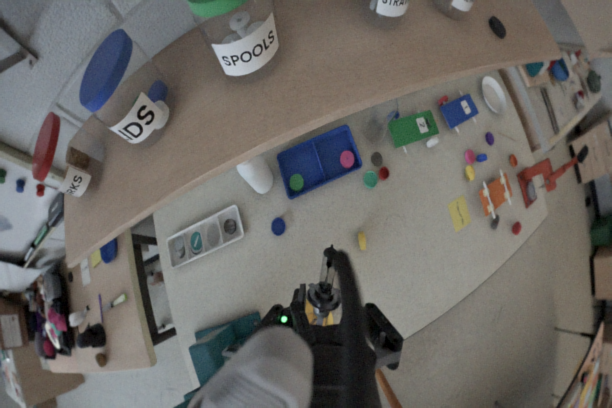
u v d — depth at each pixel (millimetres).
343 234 593
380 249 579
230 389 66
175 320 597
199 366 408
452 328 1154
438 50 240
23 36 83
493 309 1129
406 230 579
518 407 939
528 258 1135
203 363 409
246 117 245
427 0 255
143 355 558
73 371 595
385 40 247
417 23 249
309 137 638
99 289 604
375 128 626
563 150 1189
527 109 582
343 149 622
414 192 591
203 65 264
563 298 1006
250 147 239
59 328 508
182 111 256
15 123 149
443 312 536
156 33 254
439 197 582
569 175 1147
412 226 579
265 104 246
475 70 238
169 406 1222
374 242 583
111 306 579
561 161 1181
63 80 193
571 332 751
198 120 251
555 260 1080
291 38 257
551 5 290
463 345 1125
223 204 633
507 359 1047
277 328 77
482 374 1066
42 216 356
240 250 610
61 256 627
